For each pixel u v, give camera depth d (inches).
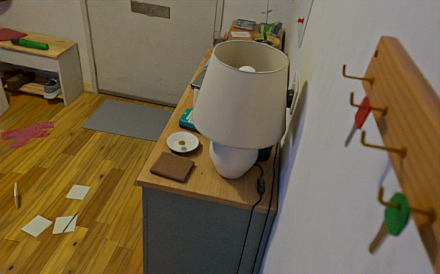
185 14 95.05
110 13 99.35
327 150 20.96
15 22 107.29
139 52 104.52
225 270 46.36
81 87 113.90
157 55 103.87
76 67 108.65
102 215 75.47
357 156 15.48
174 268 48.45
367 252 12.66
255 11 90.93
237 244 42.84
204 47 99.39
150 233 45.05
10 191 78.81
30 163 86.37
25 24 106.98
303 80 37.66
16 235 70.07
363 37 18.42
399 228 7.93
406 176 9.50
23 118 100.79
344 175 16.79
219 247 43.89
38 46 97.74
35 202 76.87
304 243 22.53
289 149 37.77
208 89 33.27
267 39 67.25
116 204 78.22
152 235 45.21
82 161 88.53
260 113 32.14
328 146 20.91
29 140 93.27
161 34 99.78
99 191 80.89
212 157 39.06
